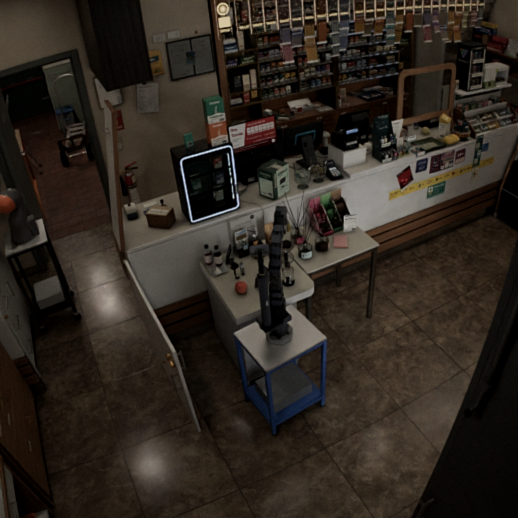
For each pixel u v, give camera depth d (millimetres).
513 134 4368
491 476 1145
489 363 1049
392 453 2827
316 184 3652
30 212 4538
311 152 3844
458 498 1337
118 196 2907
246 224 3398
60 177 6615
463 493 1302
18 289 3955
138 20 3025
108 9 2892
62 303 3979
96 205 5800
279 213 2467
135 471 2870
